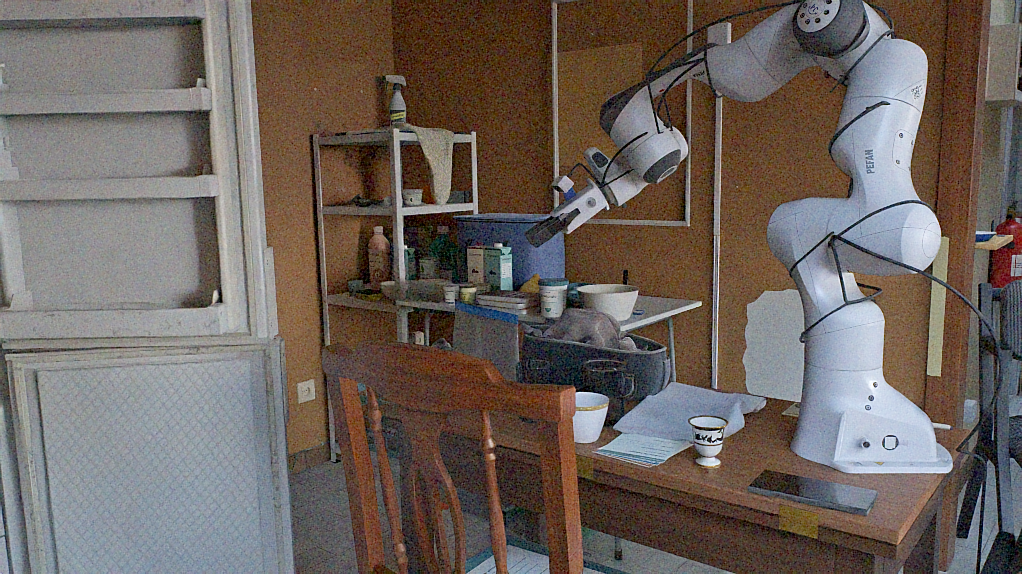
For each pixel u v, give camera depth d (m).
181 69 1.698
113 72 1.700
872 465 1.154
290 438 3.219
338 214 3.320
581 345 1.516
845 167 1.188
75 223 1.750
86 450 1.838
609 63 2.834
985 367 2.343
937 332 2.280
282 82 3.060
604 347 1.505
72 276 1.767
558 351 1.539
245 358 1.883
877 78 1.165
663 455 1.234
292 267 3.162
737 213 2.615
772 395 2.621
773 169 2.523
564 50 2.943
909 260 1.087
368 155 3.421
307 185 3.188
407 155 3.513
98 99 1.604
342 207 3.099
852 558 1.026
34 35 1.690
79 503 1.853
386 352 1.132
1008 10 2.988
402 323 2.978
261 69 2.985
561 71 2.963
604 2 2.816
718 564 1.147
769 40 1.330
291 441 3.224
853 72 1.207
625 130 1.500
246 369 1.871
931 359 2.299
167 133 1.719
